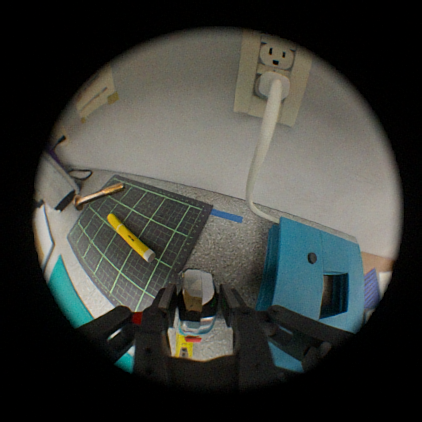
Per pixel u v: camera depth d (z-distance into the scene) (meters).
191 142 0.156
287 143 0.117
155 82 0.080
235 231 0.179
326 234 0.134
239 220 0.190
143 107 0.113
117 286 0.108
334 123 0.067
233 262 0.152
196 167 0.193
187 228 0.173
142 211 0.183
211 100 0.100
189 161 0.186
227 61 0.056
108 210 0.178
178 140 0.157
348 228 0.174
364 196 0.104
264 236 0.177
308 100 0.064
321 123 0.077
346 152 0.082
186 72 0.071
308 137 0.098
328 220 0.185
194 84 0.084
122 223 0.154
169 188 0.222
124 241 0.149
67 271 0.087
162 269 0.135
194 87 0.088
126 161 0.220
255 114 0.099
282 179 0.161
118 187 0.192
